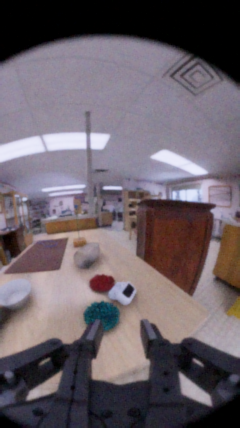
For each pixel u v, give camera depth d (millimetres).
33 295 248
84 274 361
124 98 579
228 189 1915
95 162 2591
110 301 240
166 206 482
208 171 2167
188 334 119
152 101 558
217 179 2193
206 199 2859
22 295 236
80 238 700
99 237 829
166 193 4825
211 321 537
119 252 531
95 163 2661
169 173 3231
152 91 412
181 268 544
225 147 827
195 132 866
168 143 1427
